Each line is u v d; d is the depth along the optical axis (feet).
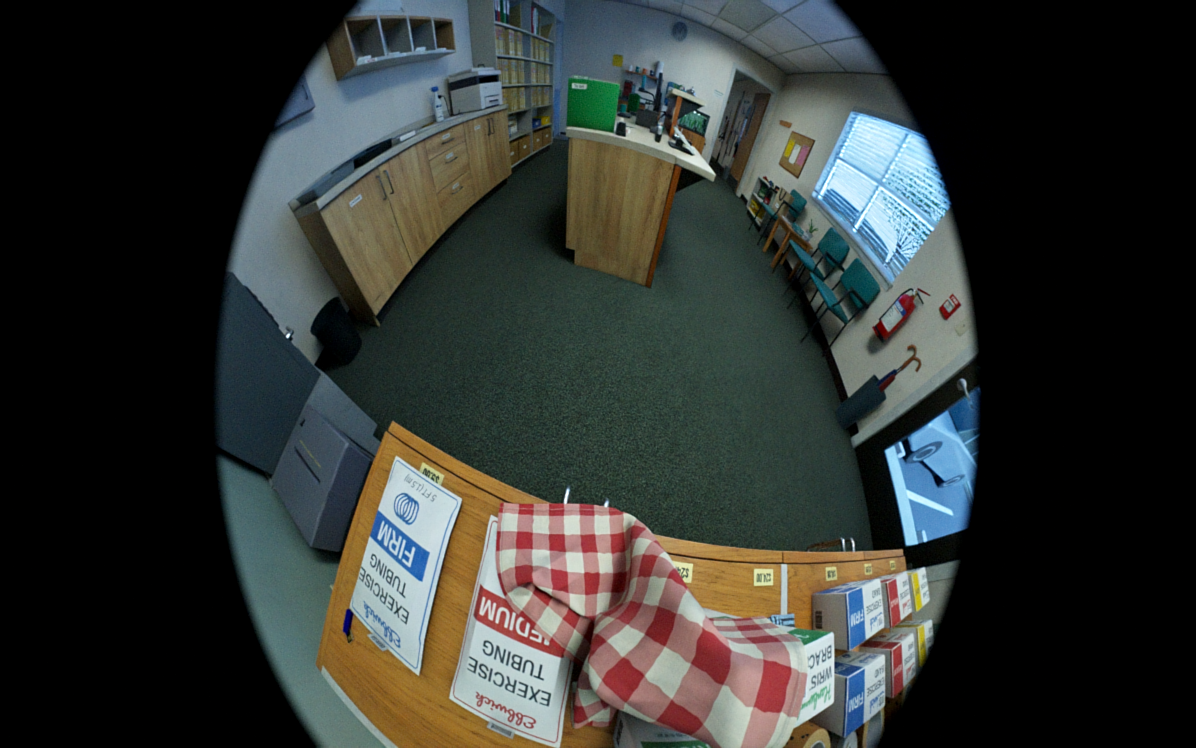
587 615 0.708
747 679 0.225
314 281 2.325
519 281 4.591
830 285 5.242
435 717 0.458
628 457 3.238
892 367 2.849
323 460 1.055
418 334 3.711
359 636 0.492
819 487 3.326
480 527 0.854
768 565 0.889
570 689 0.625
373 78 1.846
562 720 0.539
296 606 0.443
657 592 0.514
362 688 0.395
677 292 5.108
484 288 4.412
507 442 3.100
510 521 0.855
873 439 3.300
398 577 0.606
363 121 2.139
